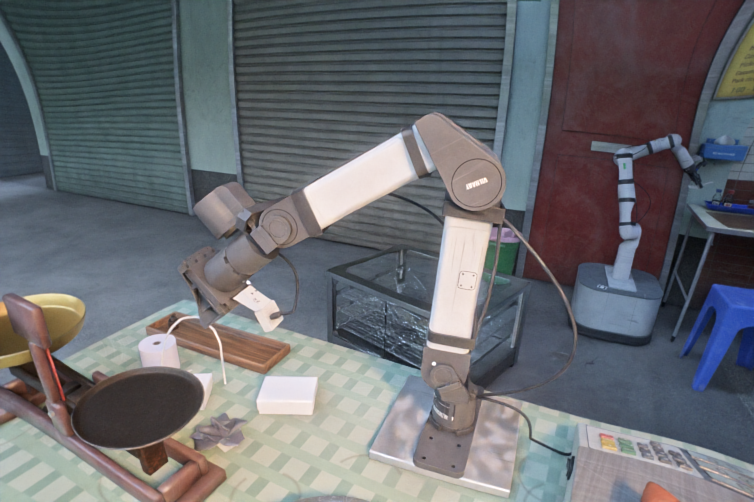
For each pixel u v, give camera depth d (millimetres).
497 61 2877
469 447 601
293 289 2961
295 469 588
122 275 3112
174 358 774
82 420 460
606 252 2933
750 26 2257
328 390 748
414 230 3556
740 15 2232
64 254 3483
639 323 2311
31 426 624
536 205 3048
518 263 3224
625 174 2329
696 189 2580
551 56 2686
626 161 2319
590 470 467
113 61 4518
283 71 3618
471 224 508
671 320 2642
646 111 2545
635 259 2859
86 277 3057
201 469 538
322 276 3185
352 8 3182
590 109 2696
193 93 4161
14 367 607
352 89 3394
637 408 1860
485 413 682
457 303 557
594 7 2477
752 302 1850
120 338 883
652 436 643
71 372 608
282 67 3607
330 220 548
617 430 661
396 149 499
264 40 3598
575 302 2507
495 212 490
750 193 2454
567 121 2782
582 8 2509
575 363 2205
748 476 515
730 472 509
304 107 3637
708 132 2450
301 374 789
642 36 2414
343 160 3647
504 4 2732
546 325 2574
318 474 581
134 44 4297
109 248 3640
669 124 2505
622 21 2435
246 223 568
